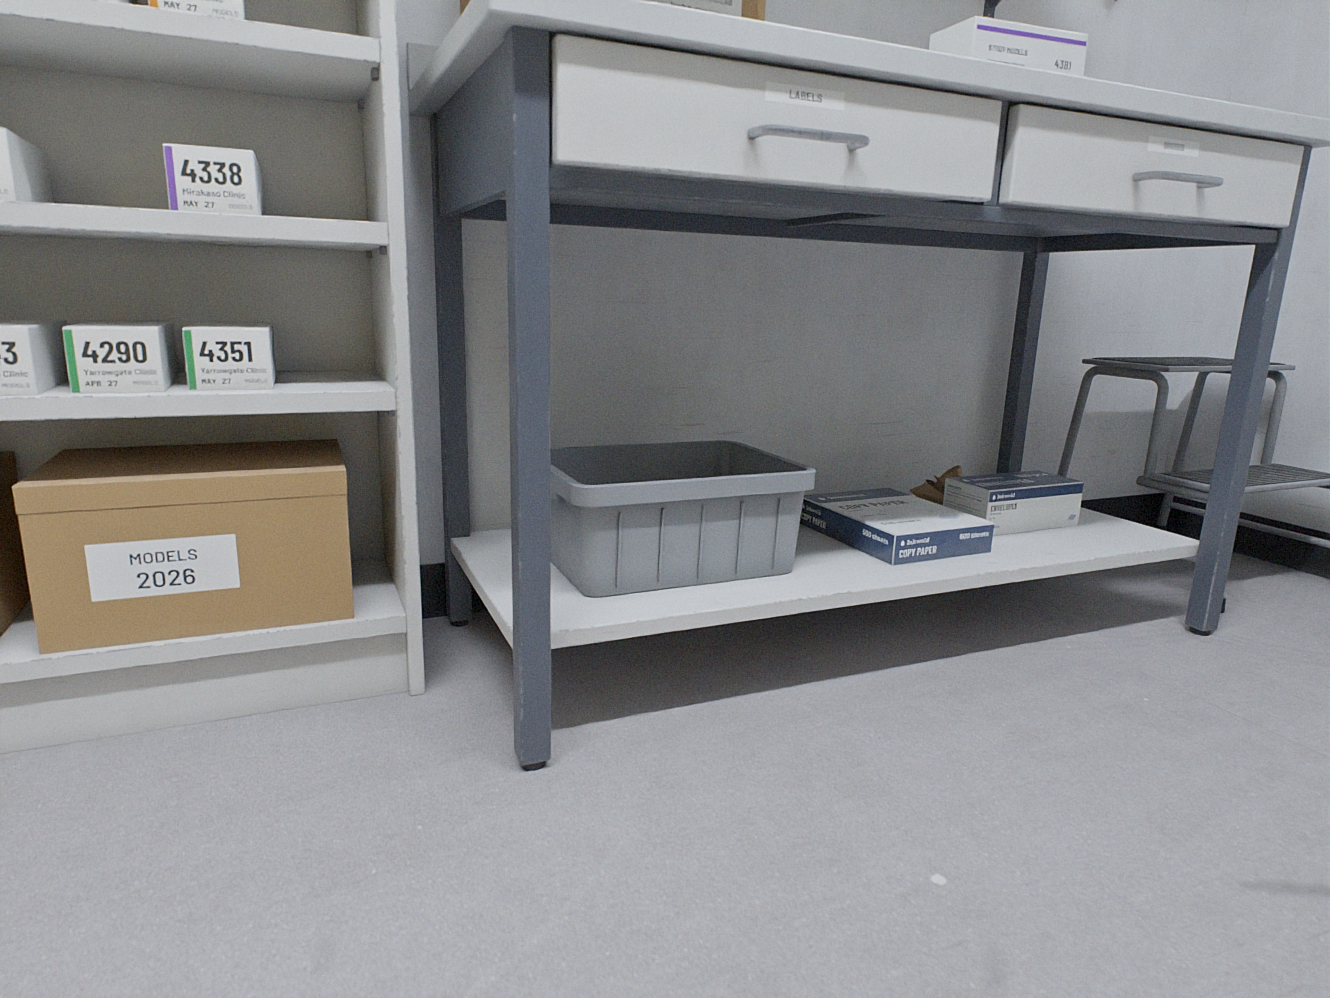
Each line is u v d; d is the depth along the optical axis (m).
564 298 1.545
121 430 1.297
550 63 1.020
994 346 1.976
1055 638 1.567
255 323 1.240
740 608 1.209
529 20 0.858
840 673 1.395
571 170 0.936
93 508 1.066
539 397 0.974
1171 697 1.345
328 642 1.226
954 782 1.090
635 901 0.861
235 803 1.003
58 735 1.114
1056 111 1.158
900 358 1.876
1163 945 0.824
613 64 0.909
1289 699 1.350
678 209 1.454
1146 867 0.937
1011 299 1.964
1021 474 1.730
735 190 1.018
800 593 1.266
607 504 1.169
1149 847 0.971
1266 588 1.882
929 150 1.091
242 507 1.134
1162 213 1.281
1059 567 1.455
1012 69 1.094
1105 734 1.223
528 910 0.844
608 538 1.200
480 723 1.202
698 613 1.182
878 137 1.057
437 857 0.918
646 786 1.061
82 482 1.060
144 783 1.038
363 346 1.408
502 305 1.503
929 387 1.927
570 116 0.903
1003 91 1.098
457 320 1.412
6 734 1.089
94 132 1.202
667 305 1.628
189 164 1.047
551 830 0.970
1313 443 1.976
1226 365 1.877
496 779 1.067
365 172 1.342
